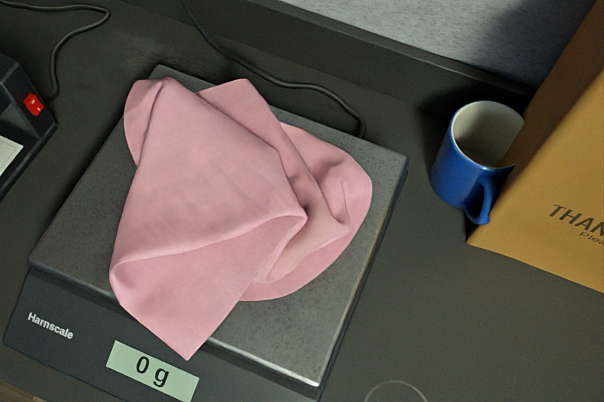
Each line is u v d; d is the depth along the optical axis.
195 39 0.731
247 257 0.500
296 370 0.477
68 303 0.523
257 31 0.696
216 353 0.504
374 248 0.531
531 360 0.571
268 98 0.696
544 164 0.466
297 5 0.658
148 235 0.498
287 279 0.509
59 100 0.685
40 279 0.527
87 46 0.721
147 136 0.539
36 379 0.548
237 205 0.513
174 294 0.496
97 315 0.518
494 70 0.623
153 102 0.568
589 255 0.564
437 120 0.691
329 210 0.502
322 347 0.486
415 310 0.589
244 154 0.525
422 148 0.673
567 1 0.519
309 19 0.648
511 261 0.616
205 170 0.534
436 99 0.672
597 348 0.579
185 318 0.487
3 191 0.617
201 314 0.490
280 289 0.504
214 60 0.718
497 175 0.563
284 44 0.697
